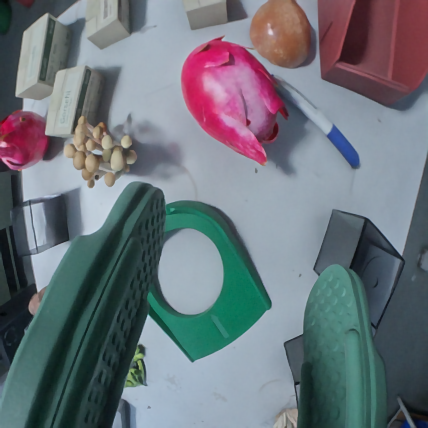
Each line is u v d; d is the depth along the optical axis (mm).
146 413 448
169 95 161
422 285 381
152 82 157
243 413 336
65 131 174
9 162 183
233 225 212
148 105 174
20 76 126
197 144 183
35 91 155
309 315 57
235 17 78
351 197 129
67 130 173
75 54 143
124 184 235
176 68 139
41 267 369
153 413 437
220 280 248
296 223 179
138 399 433
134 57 140
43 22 78
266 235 201
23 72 122
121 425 447
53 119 168
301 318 223
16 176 1143
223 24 88
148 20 104
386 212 104
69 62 151
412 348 523
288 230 187
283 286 217
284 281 214
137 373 368
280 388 282
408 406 631
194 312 284
